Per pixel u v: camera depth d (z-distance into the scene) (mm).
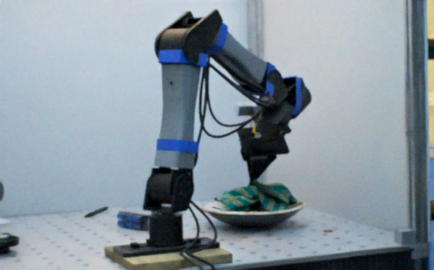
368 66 2293
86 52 2654
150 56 2715
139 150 2720
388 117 2229
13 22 2584
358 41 2326
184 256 1915
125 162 2709
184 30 2015
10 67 2588
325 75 2478
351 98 2371
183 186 2006
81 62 2651
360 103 2335
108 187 2697
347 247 2091
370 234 2221
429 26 3673
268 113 2233
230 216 2287
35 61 2610
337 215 2465
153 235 2007
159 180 2012
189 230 2340
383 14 2223
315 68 2523
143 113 2718
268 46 2760
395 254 2059
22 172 2615
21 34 2593
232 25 2790
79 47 2647
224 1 2778
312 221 2413
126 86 2697
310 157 2575
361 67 2321
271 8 2730
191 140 2027
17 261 2069
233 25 2791
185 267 1946
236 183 2823
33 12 2600
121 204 2712
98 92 2672
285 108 2255
